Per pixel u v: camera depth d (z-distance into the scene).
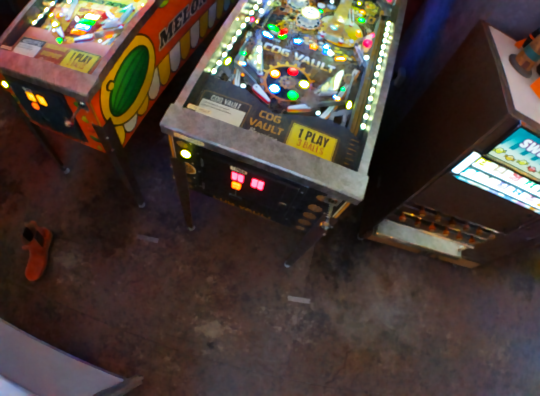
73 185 1.649
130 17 1.057
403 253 1.828
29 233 1.364
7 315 1.294
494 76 0.810
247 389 1.402
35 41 0.942
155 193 1.721
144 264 1.560
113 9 1.063
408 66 1.737
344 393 1.459
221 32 0.936
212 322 1.508
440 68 1.296
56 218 1.557
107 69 0.891
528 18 0.866
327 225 0.879
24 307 1.336
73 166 1.693
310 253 1.736
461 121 0.967
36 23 0.979
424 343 1.626
